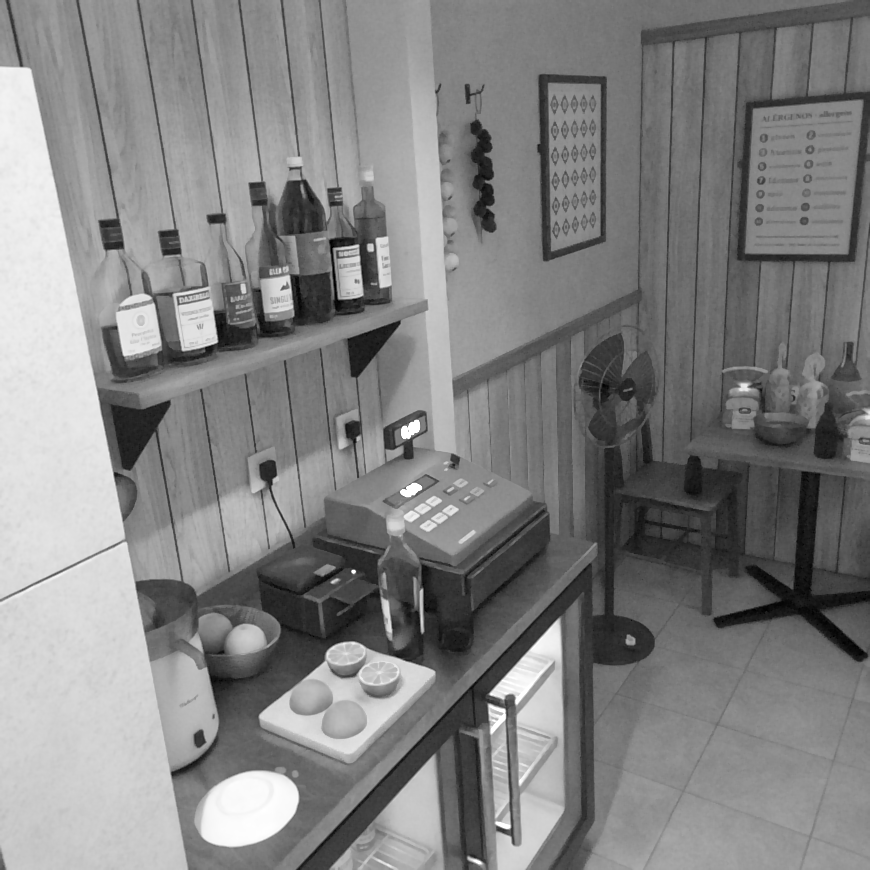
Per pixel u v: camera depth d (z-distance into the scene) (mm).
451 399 2249
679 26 3308
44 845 963
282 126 1847
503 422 2847
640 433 3917
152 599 1437
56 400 904
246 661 1568
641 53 3424
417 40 1939
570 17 2885
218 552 1843
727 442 3058
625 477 3884
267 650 1582
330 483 2130
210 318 1556
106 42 1482
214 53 1674
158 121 1588
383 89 1978
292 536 1973
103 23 1474
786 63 3169
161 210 1615
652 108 3466
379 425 2270
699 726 2767
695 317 3624
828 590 3502
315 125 1931
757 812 2417
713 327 3595
